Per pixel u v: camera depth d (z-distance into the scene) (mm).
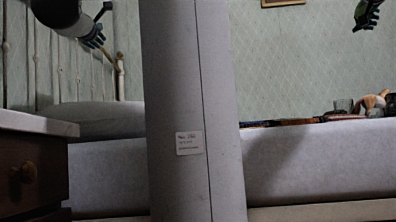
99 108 890
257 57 2272
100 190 786
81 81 1702
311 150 769
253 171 771
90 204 784
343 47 2246
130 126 878
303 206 741
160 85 483
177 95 472
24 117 510
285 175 766
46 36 1379
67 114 882
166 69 481
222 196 461
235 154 491
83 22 753
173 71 477
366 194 757
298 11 2295
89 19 920
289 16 2294
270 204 769
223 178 466
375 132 767
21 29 1201
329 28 2268
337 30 2263
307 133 778
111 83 2194
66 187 659
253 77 2257
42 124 561
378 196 757
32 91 1238
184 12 485
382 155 758
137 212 783
